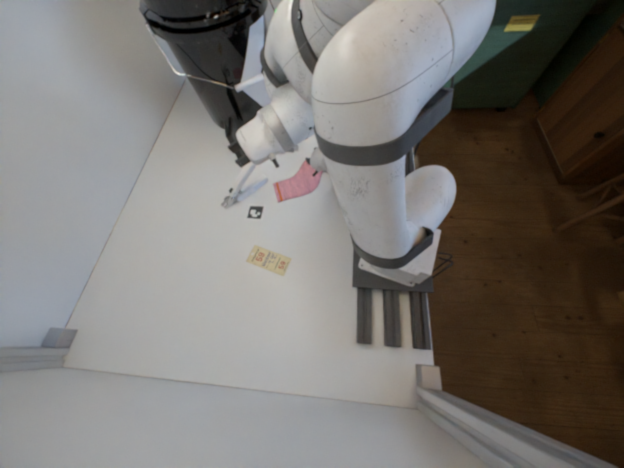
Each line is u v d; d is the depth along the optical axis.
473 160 1.770
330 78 0.153
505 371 1.218
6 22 0.461
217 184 0.741
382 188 0.196
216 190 0.731
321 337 0.542
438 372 0.469
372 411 0.428
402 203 0.215
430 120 0.182
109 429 0.254
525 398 1.167
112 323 0.585
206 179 0.752
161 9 0.528
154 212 0.713
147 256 0.654
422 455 0.265
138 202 0.732
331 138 0.181
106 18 0.648
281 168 0.750
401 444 0.290
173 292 0.607
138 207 0.724
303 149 0.777
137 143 0.765
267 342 0.545
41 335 0.542
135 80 0.746
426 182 0.318
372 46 0.141
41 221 0.531
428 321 0.513
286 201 0.699
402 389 0.491
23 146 0.495
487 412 0.309
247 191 0.697
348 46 0.145
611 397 1.147
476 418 0.280
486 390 1.190
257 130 0.394
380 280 0.550
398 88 0.148
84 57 0.600
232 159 0.779
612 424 1.106
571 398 1.156
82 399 0.342
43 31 0.517
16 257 0.493
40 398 0.329
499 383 1.199
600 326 1.273
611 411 1.126
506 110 1.953
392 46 0.142
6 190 0.473
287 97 0.378
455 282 1.416
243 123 0.799
